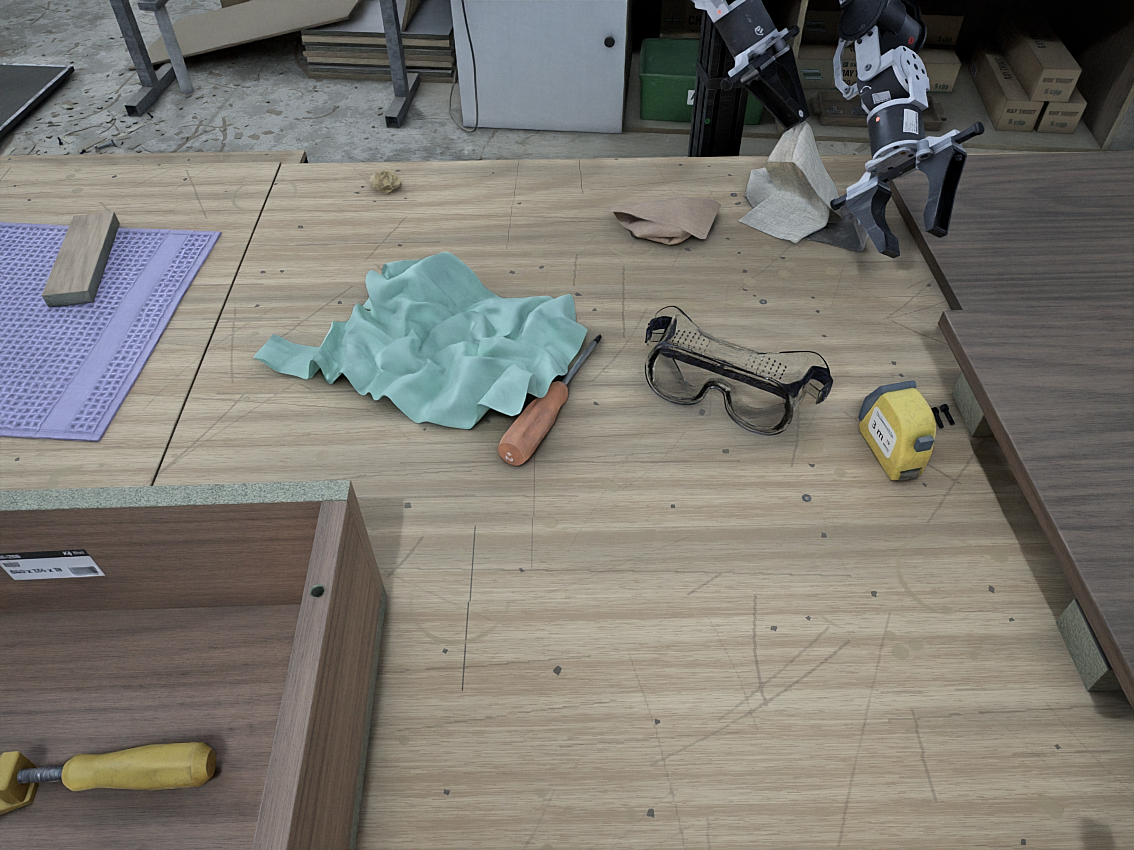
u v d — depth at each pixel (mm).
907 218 1058
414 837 578
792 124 1015
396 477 793
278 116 2744
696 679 654
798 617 690
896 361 894
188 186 1137
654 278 993
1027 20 2687
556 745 620
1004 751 614
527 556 732
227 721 616
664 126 2643
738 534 746
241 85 2895
